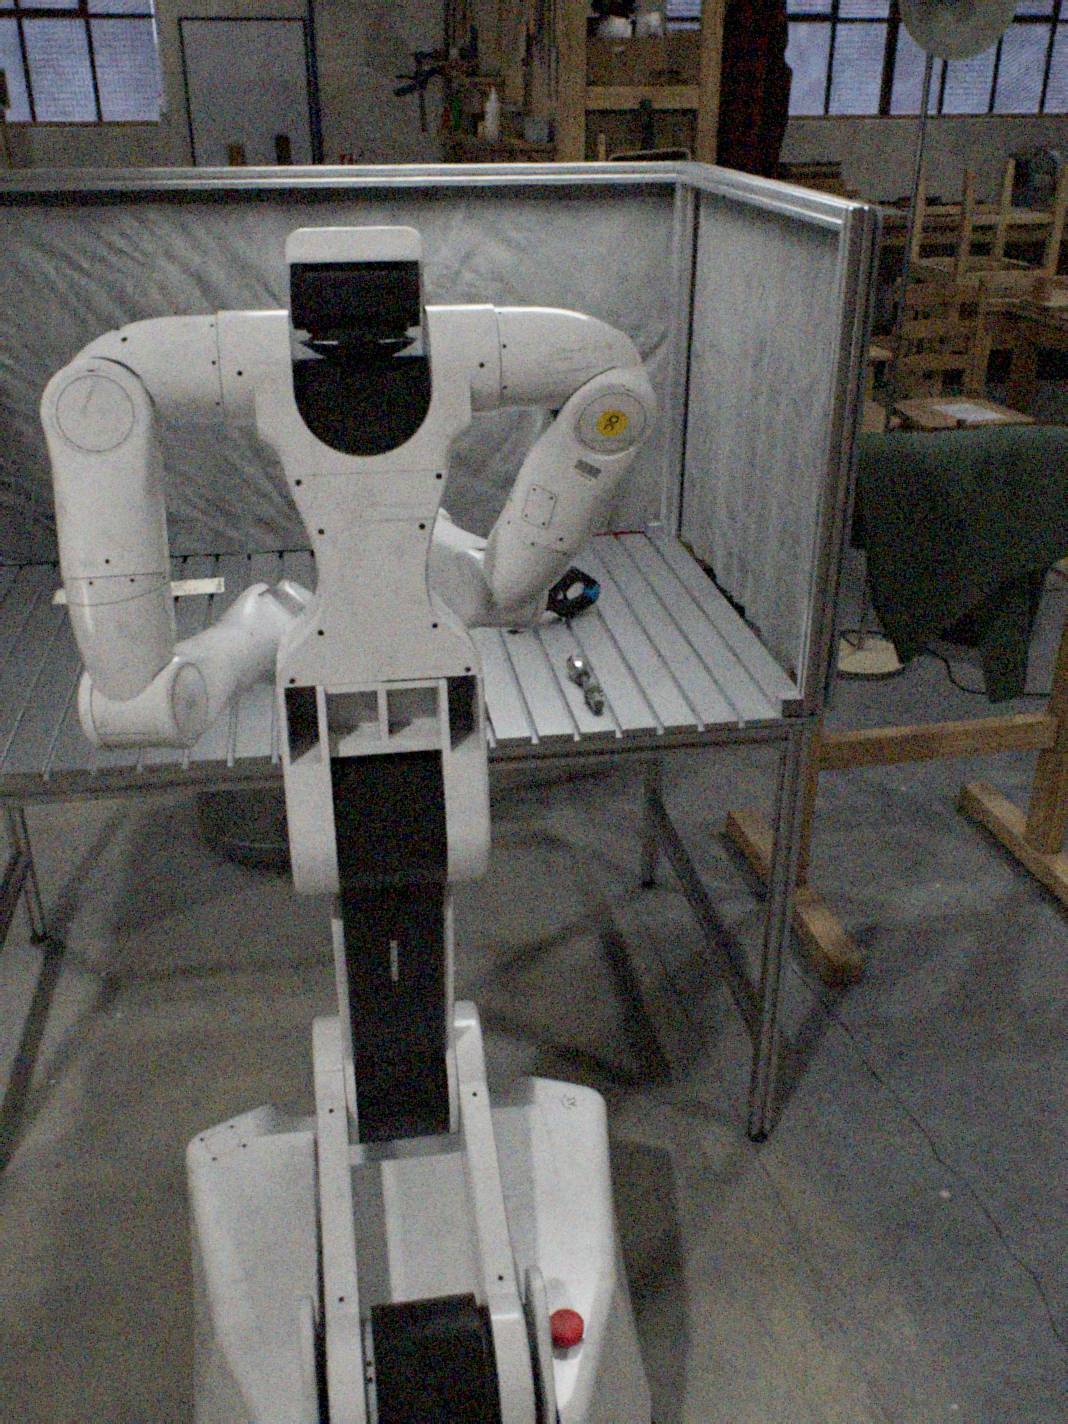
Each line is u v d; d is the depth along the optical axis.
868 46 7.126
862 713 3.665
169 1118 2.260
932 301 4.970
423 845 1.313
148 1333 1.878
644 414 1.256
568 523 1.310
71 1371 1.823
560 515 1.304
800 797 1.922
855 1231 2.040
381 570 1.245
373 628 1.262
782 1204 2.088
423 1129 1.577
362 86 6.615
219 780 1.772
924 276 5.260
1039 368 7.797
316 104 6.575
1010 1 3.169
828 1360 1.838
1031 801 2.906
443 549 1.457
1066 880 2.803
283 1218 1.579
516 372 1.210
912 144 7.301
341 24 6.479
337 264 1.210
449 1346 1.322
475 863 1.336
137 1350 1.853
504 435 2.461
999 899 2.850
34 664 2.014
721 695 1.915
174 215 2.205
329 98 6.606
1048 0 7.218
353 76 6.587
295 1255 1.530
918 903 2.836
